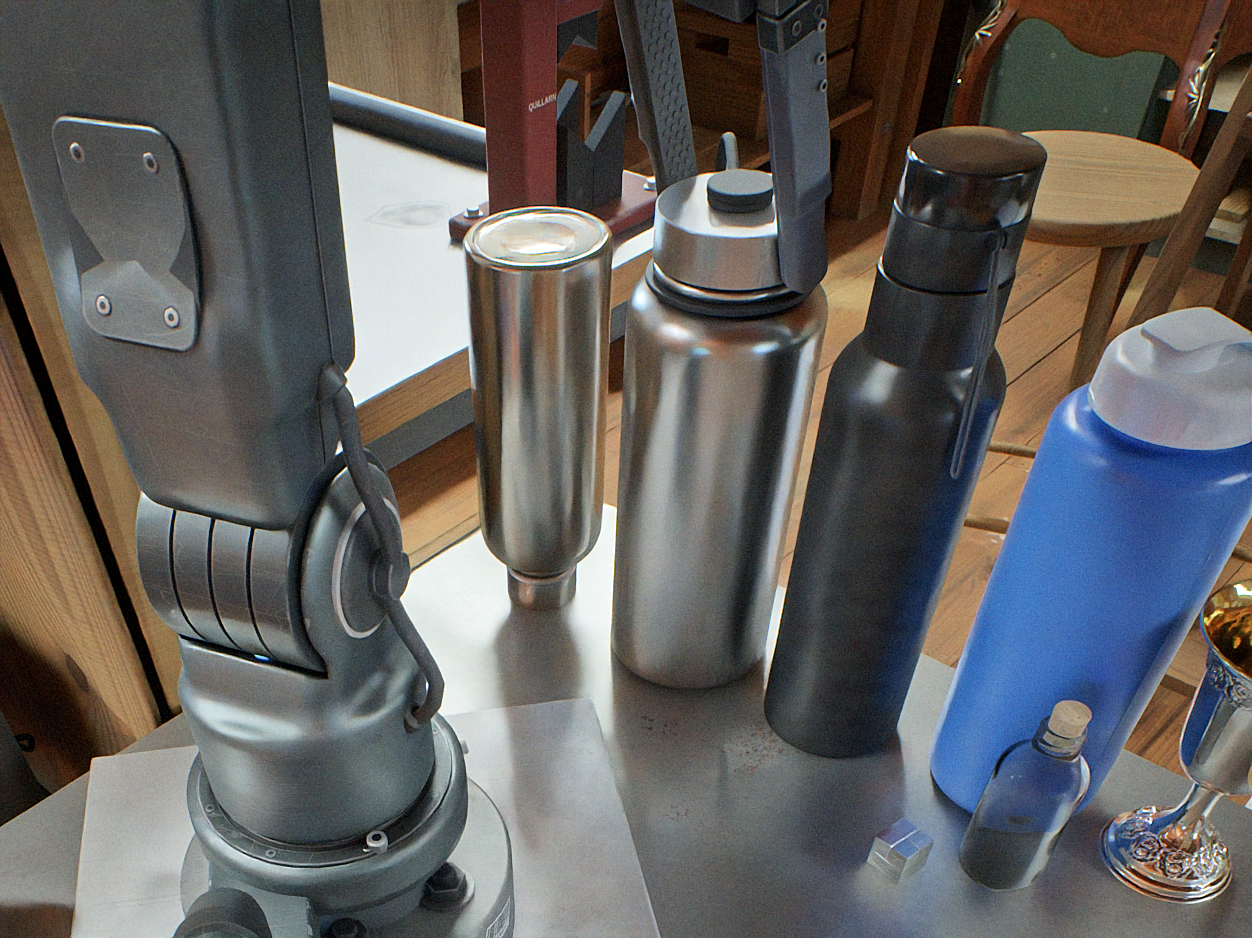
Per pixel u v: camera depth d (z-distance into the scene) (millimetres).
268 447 306
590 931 524
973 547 1994
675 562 573
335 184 286
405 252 824
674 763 606
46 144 267
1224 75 2474
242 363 284
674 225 468
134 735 709
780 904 545
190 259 269
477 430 605
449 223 825
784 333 485
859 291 2604
